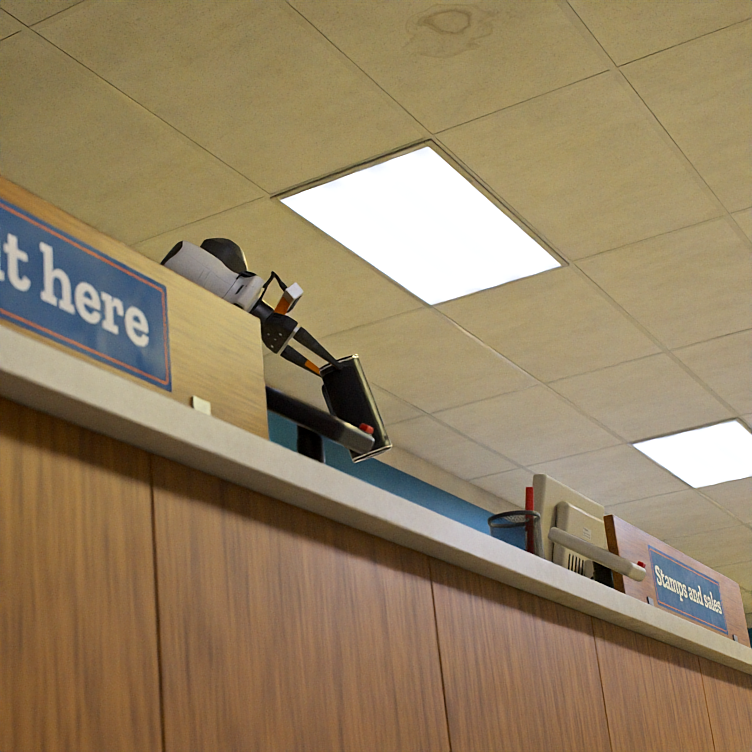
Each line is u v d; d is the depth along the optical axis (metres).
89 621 1.211
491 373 6.622
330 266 5.402
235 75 4.139
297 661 1.487
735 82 4.382
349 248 5.242
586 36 4.083
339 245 5.211
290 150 4.566
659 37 4.120
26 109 4.224
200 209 4.895
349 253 5.281
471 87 4.295
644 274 5.693
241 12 3.855
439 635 1.800
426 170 4.733
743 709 2.985
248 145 4.516
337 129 4.466
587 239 5.350
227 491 1.453
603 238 5.352
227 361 1.588
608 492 8.735
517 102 4.396
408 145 4.588
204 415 1.375
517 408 7.120
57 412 1.234
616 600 2.313
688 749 2.584
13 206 1.323
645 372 6.768
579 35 4.080
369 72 4.177
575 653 2.205
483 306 5.874
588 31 4.060
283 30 3.948
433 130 4.516
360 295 5.676
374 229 5.112
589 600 2.201
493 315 5.972
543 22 4.006
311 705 1.489
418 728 1.686
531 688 2.017
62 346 1.334
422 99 4.338
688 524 9.658
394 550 1.750
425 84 4.261
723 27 4.097
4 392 1.180
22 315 1.294
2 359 1.136
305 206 4.907
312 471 1.534
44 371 1.178
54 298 1.342
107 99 4.207
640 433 7.661
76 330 1.359
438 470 7.948
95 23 3.852
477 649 1.890
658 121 4.566
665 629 2.507
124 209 4.853
